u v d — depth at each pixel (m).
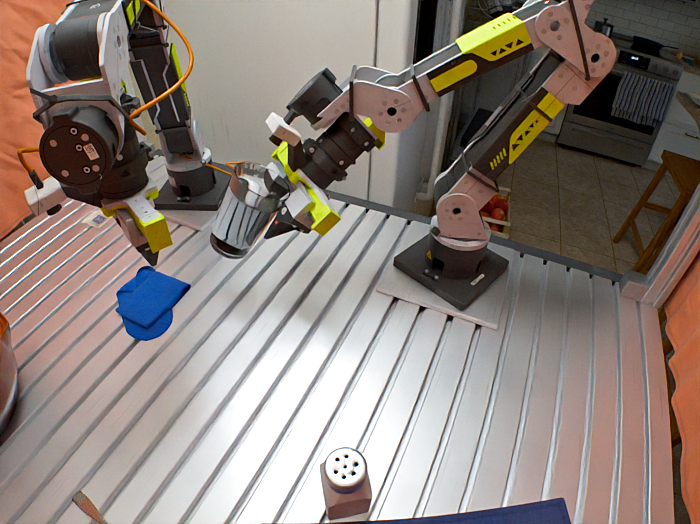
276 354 0.547
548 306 0.615
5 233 0.738
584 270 0.683
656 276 0.579
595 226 2.294
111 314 0.592
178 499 0.397
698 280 0.508
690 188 1.477
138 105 0.361
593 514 0.377
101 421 0.460
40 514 0.365
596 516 0.375
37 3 0.637
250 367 0.538
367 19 0.871
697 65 2.366
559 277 0.665
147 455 0.442
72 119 0.278
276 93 1.090
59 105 0.300
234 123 1.212
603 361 0.534
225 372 0.524
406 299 0.620
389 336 0.573
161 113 0.642
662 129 2.614
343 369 0.531
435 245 0.607
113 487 0.400
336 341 0.567
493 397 0.511
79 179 0.310
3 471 0.394
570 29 0.375
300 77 1.032
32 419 0.458
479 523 0.381
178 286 0.621
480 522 0.382
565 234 2.225
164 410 0.478
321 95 0.472
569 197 2.530
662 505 0.373
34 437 0.433
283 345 0.559
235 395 0.499
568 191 2.587
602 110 2.781
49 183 0.353
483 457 0.439
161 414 0.473
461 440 0.456
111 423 0.459
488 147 0.489
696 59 2.395
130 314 0.580
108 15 0.296
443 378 0.521
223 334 0.571
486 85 3.025
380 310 0.609
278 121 0.464
